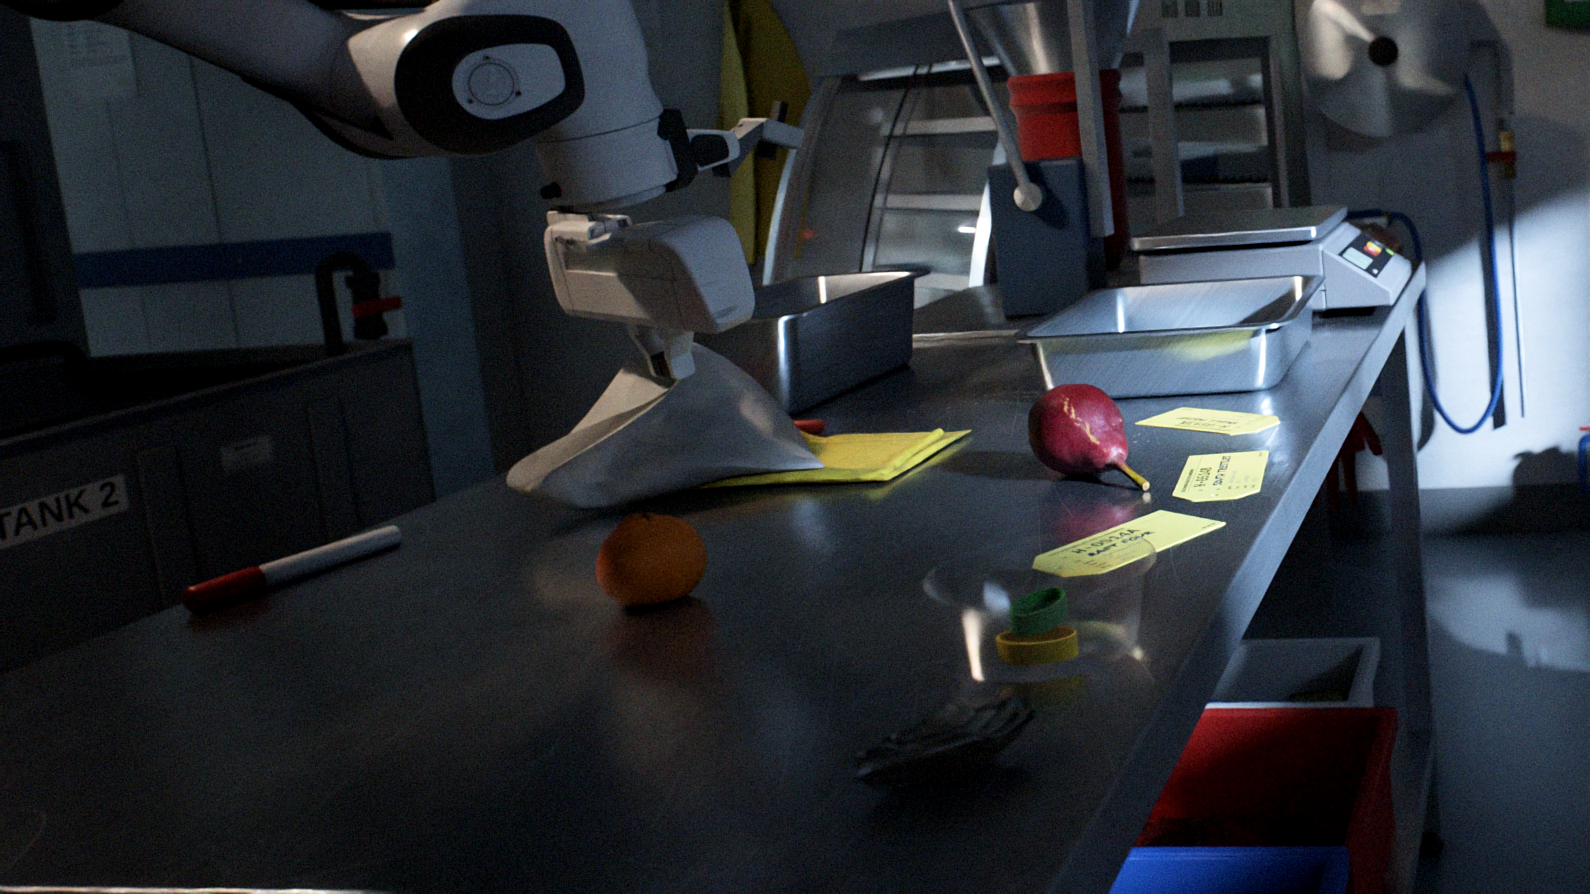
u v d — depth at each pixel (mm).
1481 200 3661
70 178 4142
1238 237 1701
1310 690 2208
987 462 1164
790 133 1173
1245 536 922
